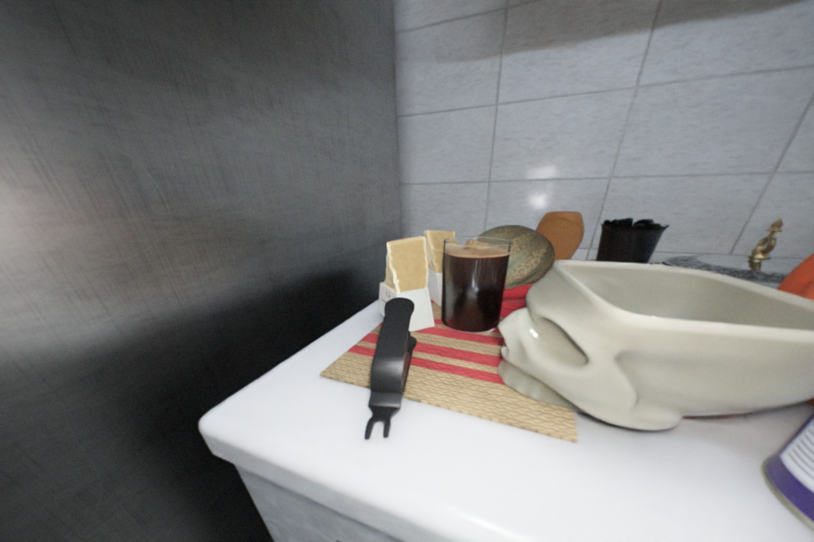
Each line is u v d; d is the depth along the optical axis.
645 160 0.569
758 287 0.181
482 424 0.200
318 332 0.544
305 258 0.478
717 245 0.586
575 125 0.585
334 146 0.499
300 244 0.462
